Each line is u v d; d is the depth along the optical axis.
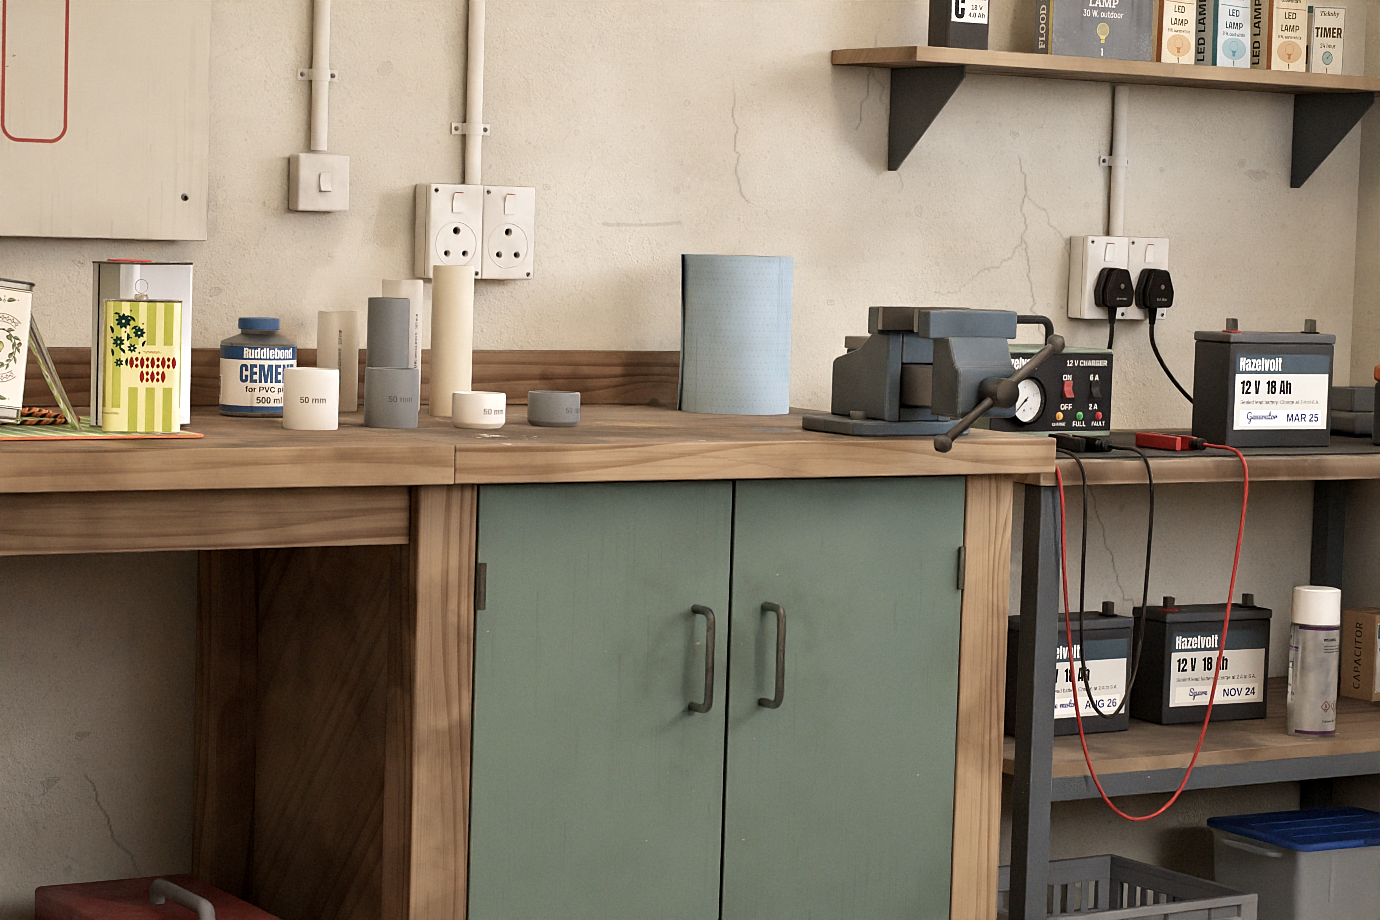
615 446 3.442
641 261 4.197
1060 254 4.564
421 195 4.000
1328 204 4.826
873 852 3.716
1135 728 4.287
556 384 4.119
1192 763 4.065
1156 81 4.514
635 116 4.175
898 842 3.734
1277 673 4.846
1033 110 4.518
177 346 3.301
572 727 3.488
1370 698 4.609
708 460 3.506
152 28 3.778
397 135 3.996
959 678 3.764
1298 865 4.892
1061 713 4.194
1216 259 4.718
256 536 3.293
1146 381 4.666
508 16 4.065
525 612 3.445
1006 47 4.484
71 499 3.184
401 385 3.559
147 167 3.788
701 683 3.572
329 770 3.684
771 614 3.614
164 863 3.906
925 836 3.754
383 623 3.560
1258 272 4.763
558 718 3.477
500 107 4.069
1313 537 4.855
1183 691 4.334
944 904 3.776
